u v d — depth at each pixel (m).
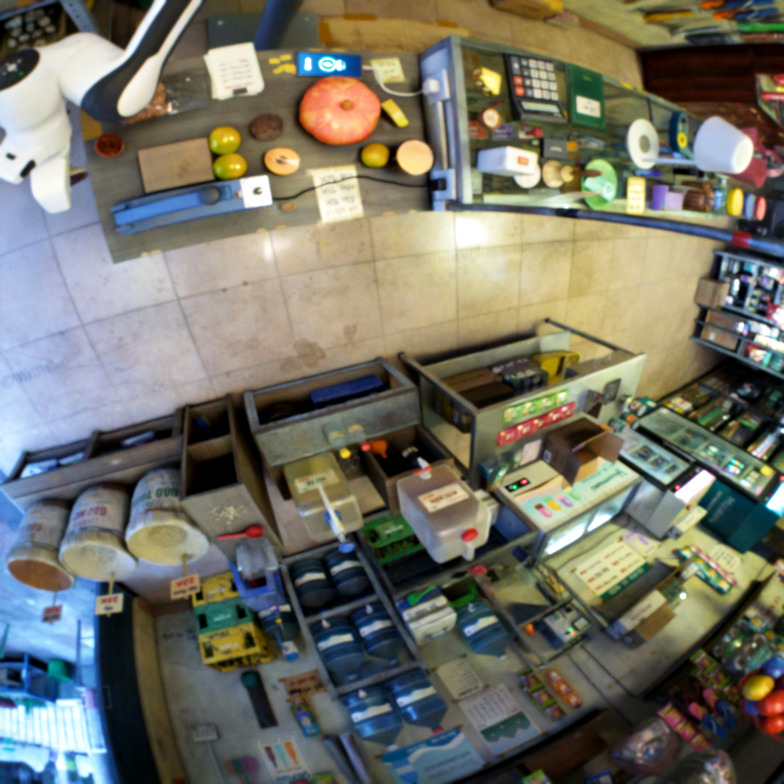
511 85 0.652
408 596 1.950
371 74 0.674
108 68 0.223
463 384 1.896
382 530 2.446
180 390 1.621
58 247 1.078
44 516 1.123
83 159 0.952
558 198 0.805
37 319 1.160
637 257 2.508
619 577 2.348
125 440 1.520
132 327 1.384
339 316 1.790
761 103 1.131
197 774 1.049
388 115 0.750
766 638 1.177
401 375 1.798
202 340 1.557
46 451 1.375
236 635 1.912
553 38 1.347
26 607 1.719
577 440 1.640
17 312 1.099
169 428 1.626
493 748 1.331
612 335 2.839
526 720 1.482
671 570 2.287
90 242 1.136
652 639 1.817
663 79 1.560
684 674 1.361
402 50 1.189
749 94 1.131
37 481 1.194
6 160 0.258
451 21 1.157
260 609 2.087
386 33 1.115
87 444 1.409
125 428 1.577
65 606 1.891
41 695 1.746
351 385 1.866
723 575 2.086
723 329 3.125
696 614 1.886
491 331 2.249
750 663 1.040
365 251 1.672
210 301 1.488
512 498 2.583
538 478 2.737
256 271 1.511
